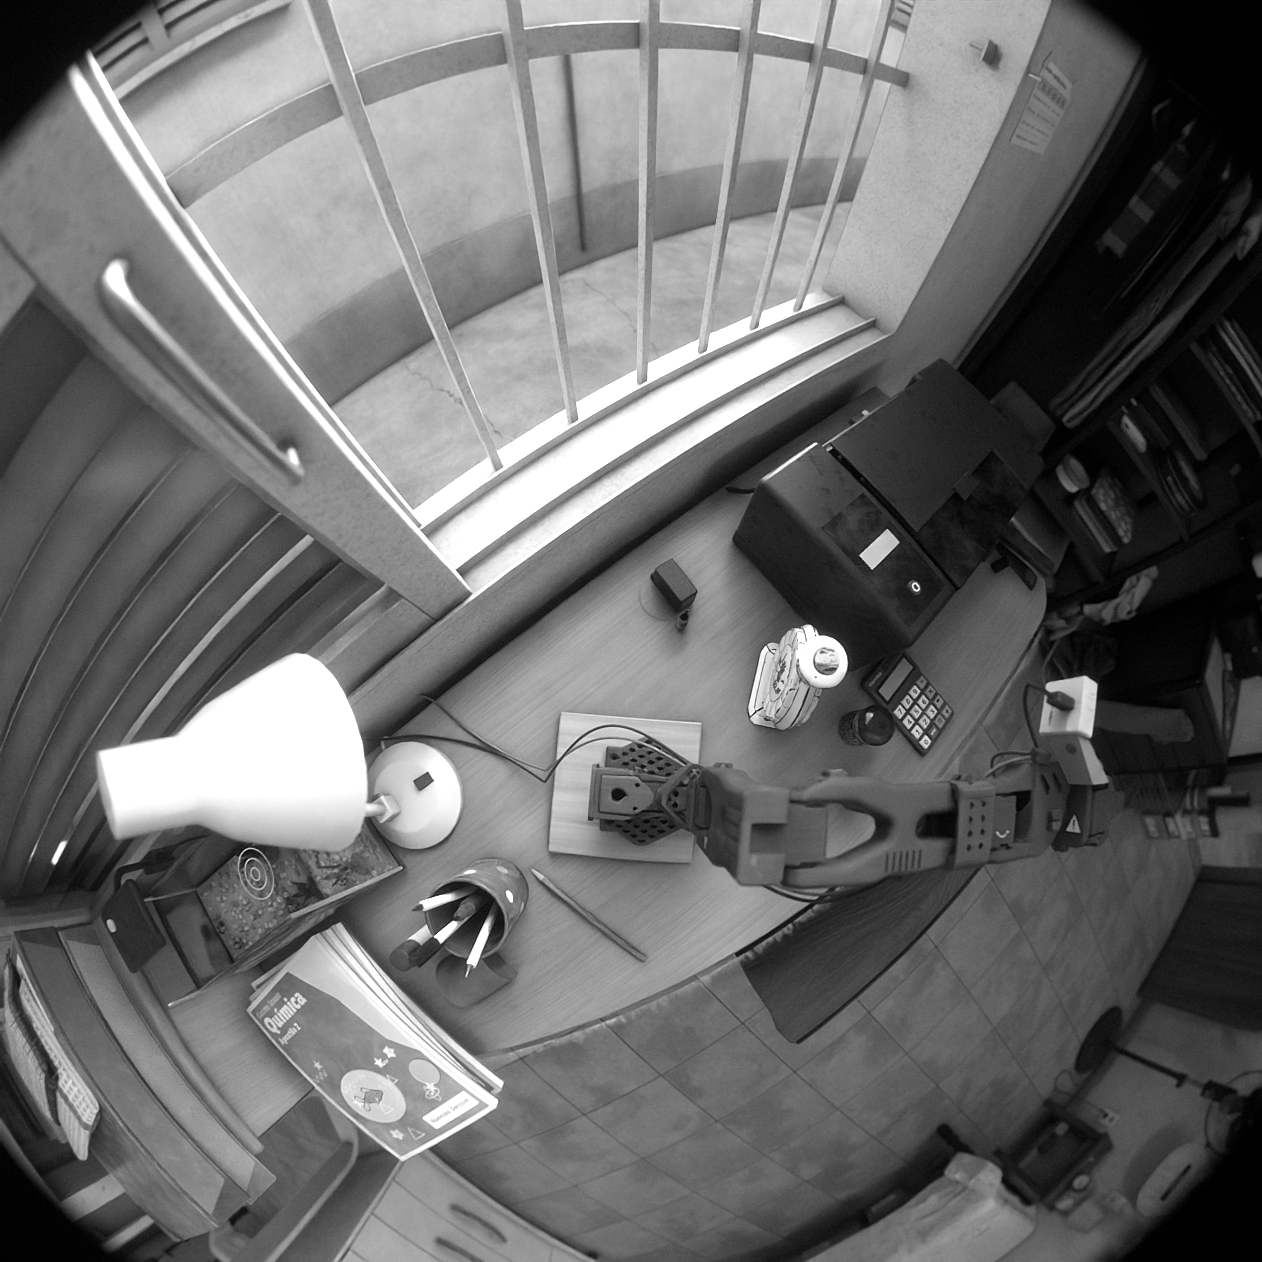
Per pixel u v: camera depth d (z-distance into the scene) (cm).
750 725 47.2
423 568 32.9
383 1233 42.2
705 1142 91.7
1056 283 68.9
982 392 124.3
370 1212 47.5
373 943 41.4
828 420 57.3
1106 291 41.3
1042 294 75.6
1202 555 68.2
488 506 44.2
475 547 43.1
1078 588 123.5
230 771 14.4
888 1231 47.2
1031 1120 72.6
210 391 9.7
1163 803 95.4
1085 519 86.4
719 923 42.0
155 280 6.5
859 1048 99.3
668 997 108.5
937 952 106.6
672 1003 107.9
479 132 94.5
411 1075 31.1
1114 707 94.9
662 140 131.4
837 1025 102.6
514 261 161.3
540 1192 84.4
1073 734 17.7
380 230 111.7
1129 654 103.6
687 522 53.2
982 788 19.6
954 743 45.7
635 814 38.2
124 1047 14.1
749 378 46.4
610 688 48.5
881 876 19.5
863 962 36.4
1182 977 61.6
